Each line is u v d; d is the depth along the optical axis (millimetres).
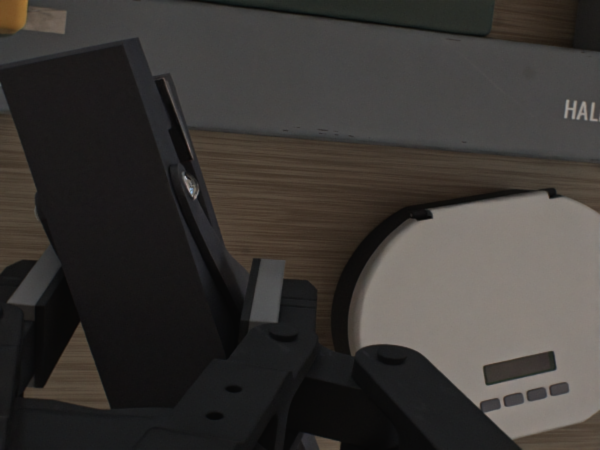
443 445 162
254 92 412
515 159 489
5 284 219
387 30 429
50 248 230
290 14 415
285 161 451
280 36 414
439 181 476
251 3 410
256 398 163
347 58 424
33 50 382
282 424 177
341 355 199
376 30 427
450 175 478
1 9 347
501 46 447
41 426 161
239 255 447
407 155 470
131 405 213
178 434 148
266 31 412
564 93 459
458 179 480
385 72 430
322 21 419
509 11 481
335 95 423
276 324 199
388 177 468
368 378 183
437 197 477
